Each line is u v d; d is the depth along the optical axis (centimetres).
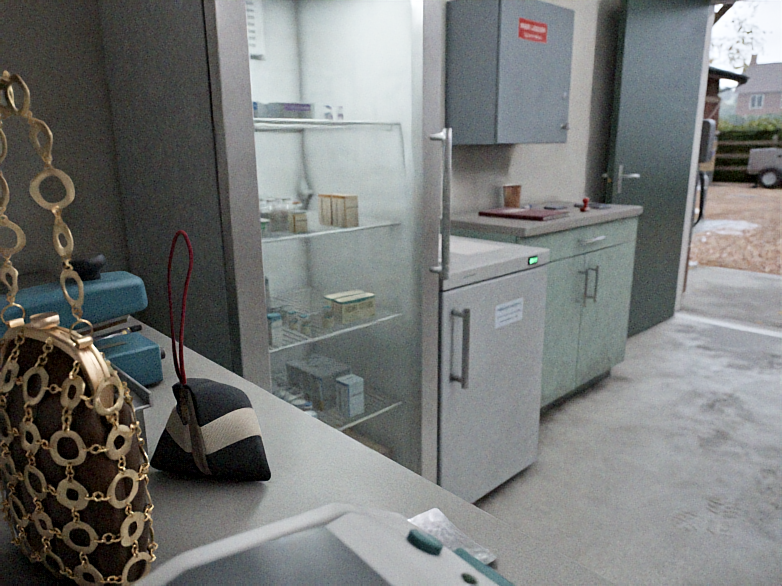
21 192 140.9
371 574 24.8
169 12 114.4
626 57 301.2
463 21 224.1
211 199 115.5
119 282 70.5
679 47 340.6
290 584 26.9
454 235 237.5
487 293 176.9
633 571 166.4
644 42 311.3
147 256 146.2
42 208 144.6
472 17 220.8
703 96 388.2
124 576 39.0
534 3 224.0
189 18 109.0
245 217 113.0
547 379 246.8
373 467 55.8
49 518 38.5
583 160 322.4
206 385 51.0
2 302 63.6
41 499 38.3
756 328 380.3
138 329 96.9
